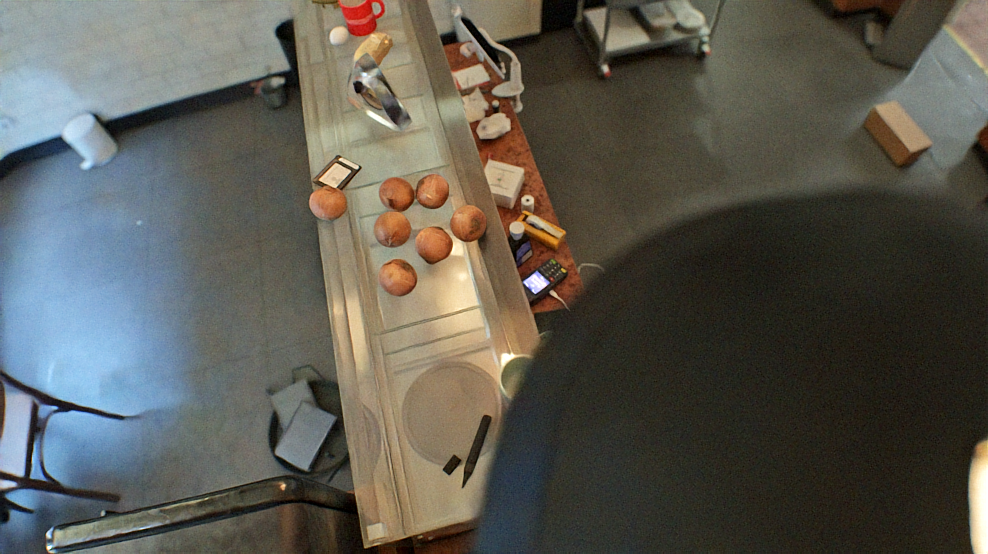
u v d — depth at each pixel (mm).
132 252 2705
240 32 2838
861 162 2788
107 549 778
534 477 193
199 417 2279
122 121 3067
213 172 2934
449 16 3130
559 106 3054
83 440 2237
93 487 2137
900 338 144
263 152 2985
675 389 172
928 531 114
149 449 2215
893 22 2935
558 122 2996
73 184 2953
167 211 2821
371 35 1382
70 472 2168
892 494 122
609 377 195
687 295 200
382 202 1135
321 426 2175
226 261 2654
